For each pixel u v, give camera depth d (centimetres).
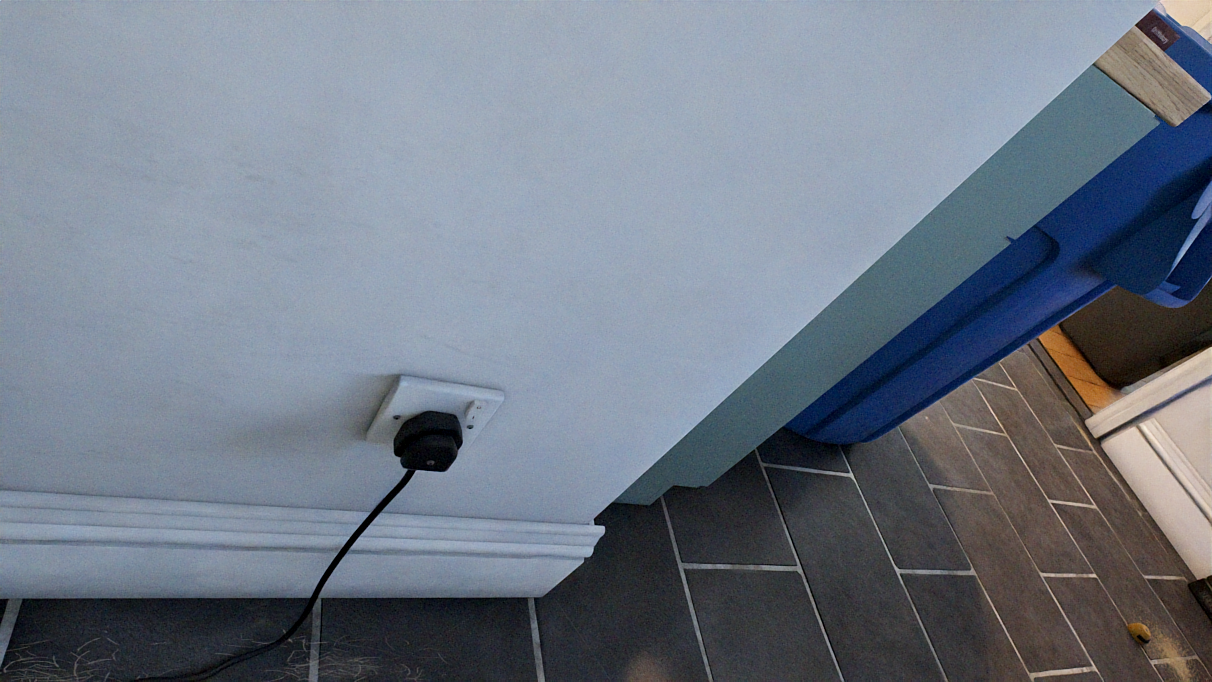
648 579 100.9
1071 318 284.2
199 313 42.9
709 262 48.2
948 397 191.6
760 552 116.2
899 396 132.7
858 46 37.0
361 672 74.0
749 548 115.4
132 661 64.7
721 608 104.5
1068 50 39.8
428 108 35.0
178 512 58.9
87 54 30.0
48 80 30.5
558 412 59.6
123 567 62.4
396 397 51.9
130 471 54.5
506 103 35.6
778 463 133.8
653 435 66.0
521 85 35.0
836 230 48.1
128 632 65.9
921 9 36.0
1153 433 217.1
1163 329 256.3
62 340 42.5
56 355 43.4
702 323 53.6
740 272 49.7
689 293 50.4
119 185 35.1
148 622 67.2
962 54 38.6
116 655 64.4
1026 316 116.9
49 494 54.6
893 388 127.6
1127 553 188.4
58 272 38.5
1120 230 100.1
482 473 65.5
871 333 82.5
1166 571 194.0
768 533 120.0
